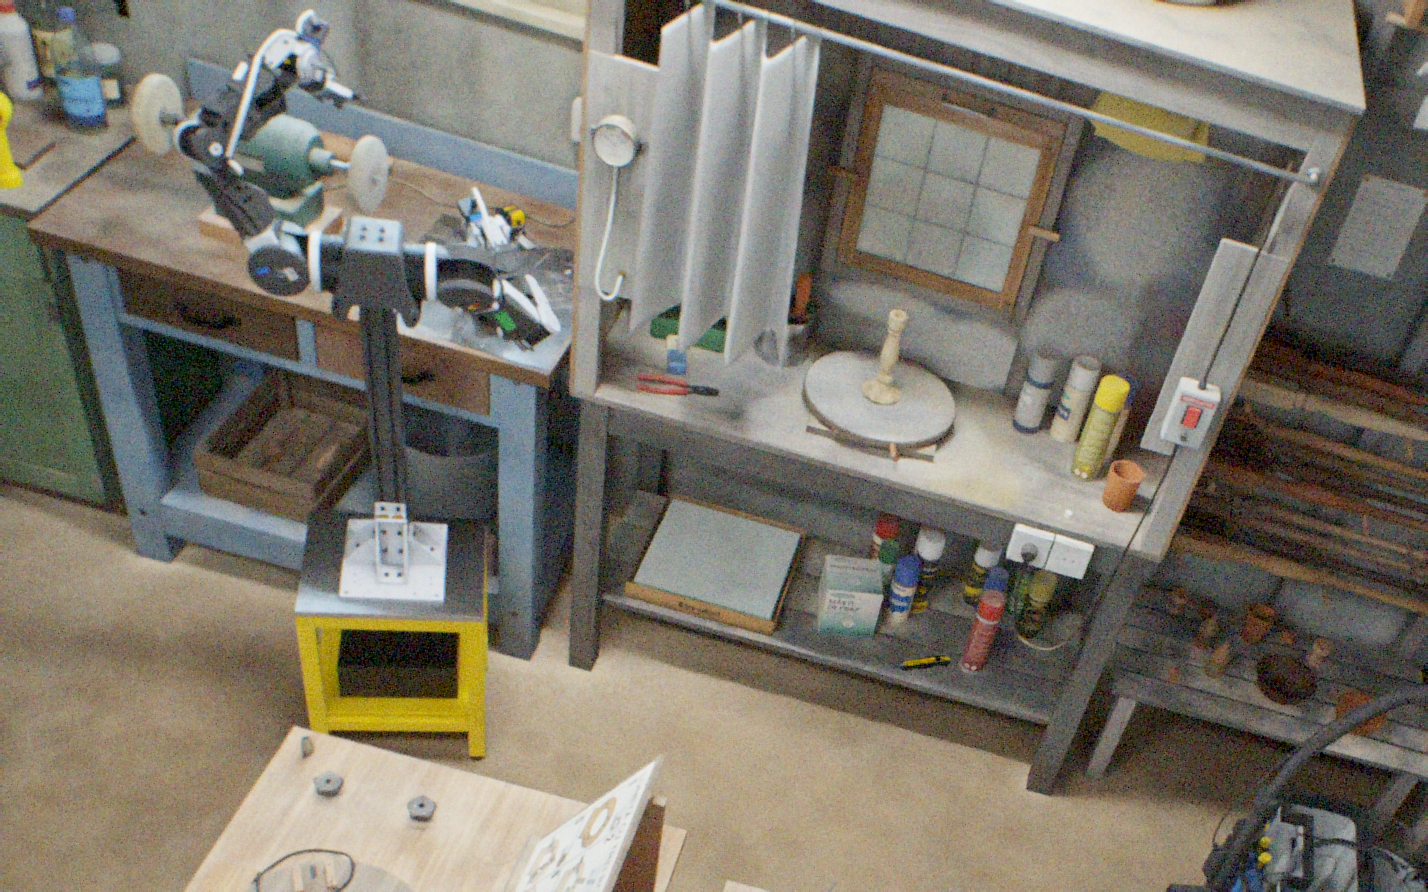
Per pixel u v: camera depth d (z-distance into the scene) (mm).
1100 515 3138
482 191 3333
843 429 3051
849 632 3637
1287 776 3116
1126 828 3701
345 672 3155
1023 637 3784
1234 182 2932
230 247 2972
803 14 2821
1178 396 2753
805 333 3192
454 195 3294
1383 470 3574
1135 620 3730
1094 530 3097
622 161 2600
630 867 2080
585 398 3014
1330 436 3527
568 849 2024
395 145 3317
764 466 3103
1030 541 3089
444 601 3036
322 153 2897
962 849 3529
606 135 2570
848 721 3725
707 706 3646
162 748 3190
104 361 3126
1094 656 3346
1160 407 2829
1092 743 3879
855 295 3237
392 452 2848
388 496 2927
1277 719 3601
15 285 3093
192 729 3241
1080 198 3003
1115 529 3116
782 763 3578
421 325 2945
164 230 2959
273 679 3387
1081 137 2912
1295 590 3793
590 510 3254
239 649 3422
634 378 3077
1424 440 3127
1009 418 3304
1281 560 3419
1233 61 2362
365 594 2984
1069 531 3077
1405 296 3245
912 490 3060
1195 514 3460
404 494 2931
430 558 3068
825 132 2982
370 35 3165
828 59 2875
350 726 3202
